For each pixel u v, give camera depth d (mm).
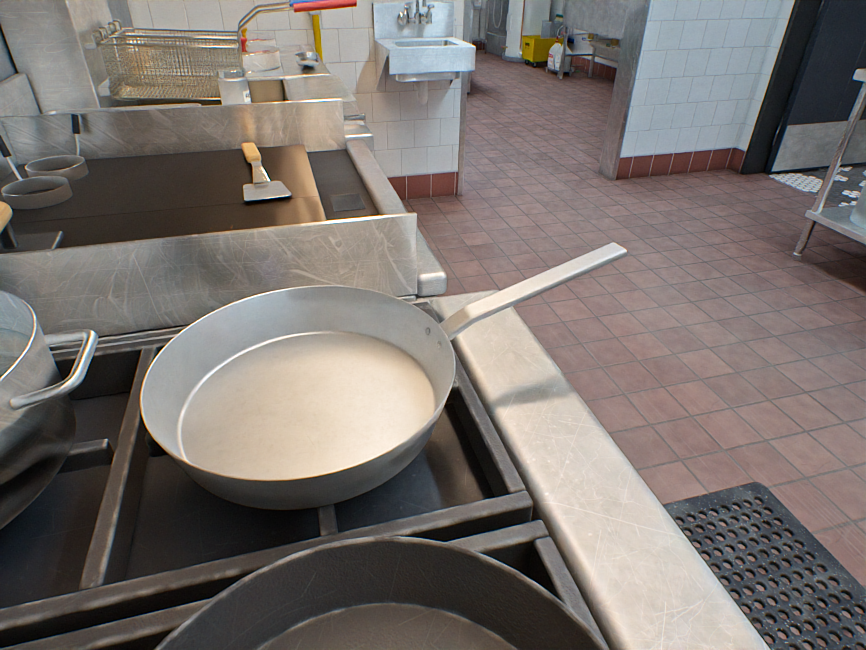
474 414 479
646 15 3136
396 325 549
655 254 2762
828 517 1474
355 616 326
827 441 1704
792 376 1967
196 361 505
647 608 344
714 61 3406
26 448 385
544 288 522
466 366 553
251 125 1106
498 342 578
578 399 506
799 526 1443
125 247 566
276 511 459
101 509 396
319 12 2651
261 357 540
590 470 435
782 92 3495
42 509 459
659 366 2011
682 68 3375
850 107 3632
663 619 338
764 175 3762
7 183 949
